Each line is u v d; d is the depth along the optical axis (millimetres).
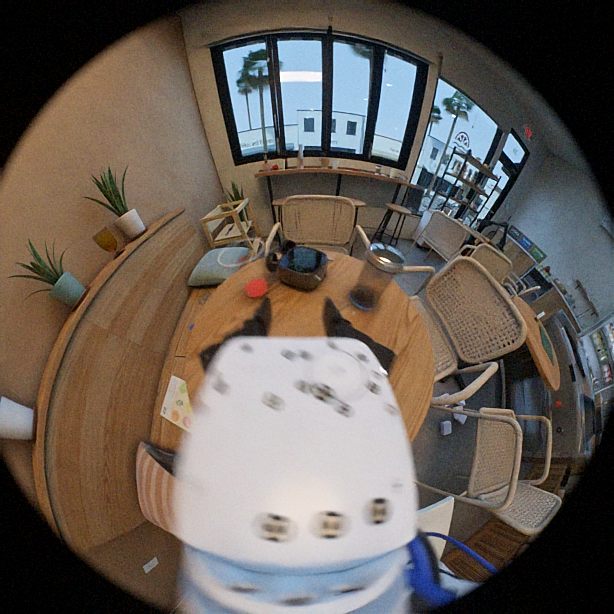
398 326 259
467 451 379
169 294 606
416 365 210
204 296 756
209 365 77
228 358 66
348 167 1117
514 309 190
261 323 115
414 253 1676
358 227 696
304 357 67
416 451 512
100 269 277
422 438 551
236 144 872
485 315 313
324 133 832
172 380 478
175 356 561
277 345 76
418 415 161
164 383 471
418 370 204
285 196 1455
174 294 644
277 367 61
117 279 308
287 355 67
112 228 292
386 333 253
